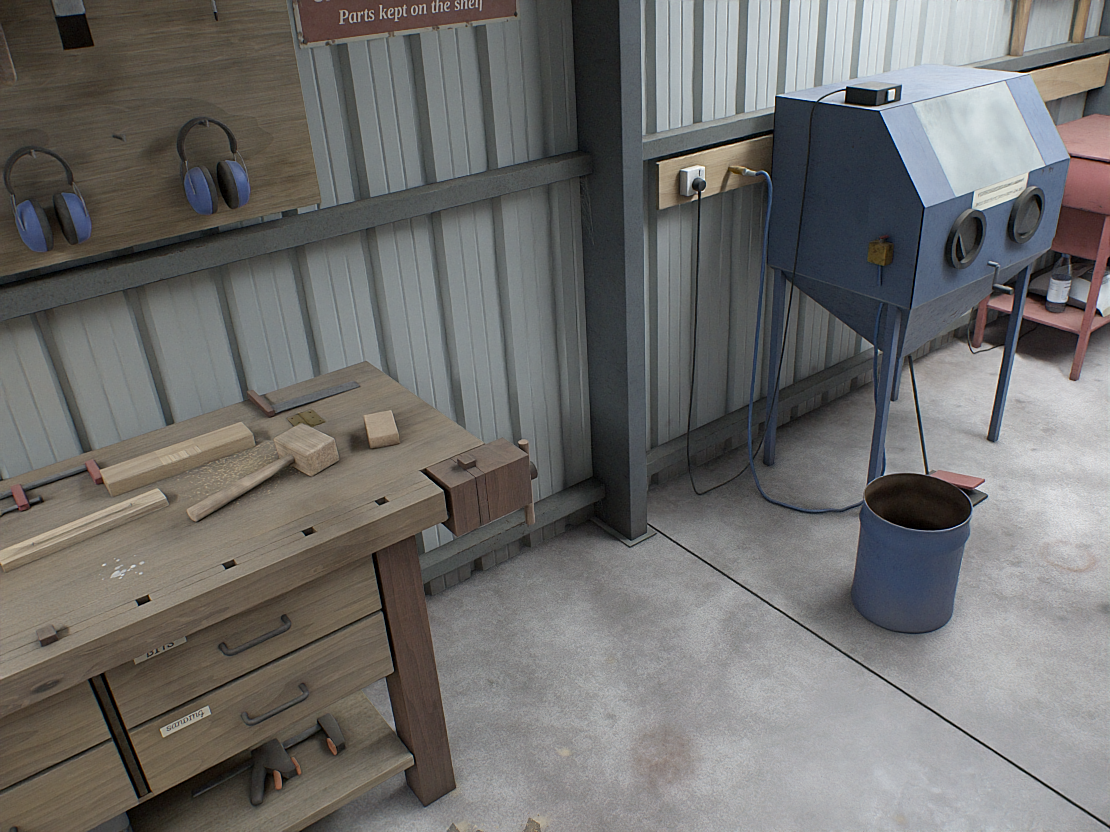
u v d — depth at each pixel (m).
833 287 2.923
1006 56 3.709
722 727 2.360
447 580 2.901
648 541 3.072
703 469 3.444
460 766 2.296
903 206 2.607
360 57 2.138
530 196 2.573
